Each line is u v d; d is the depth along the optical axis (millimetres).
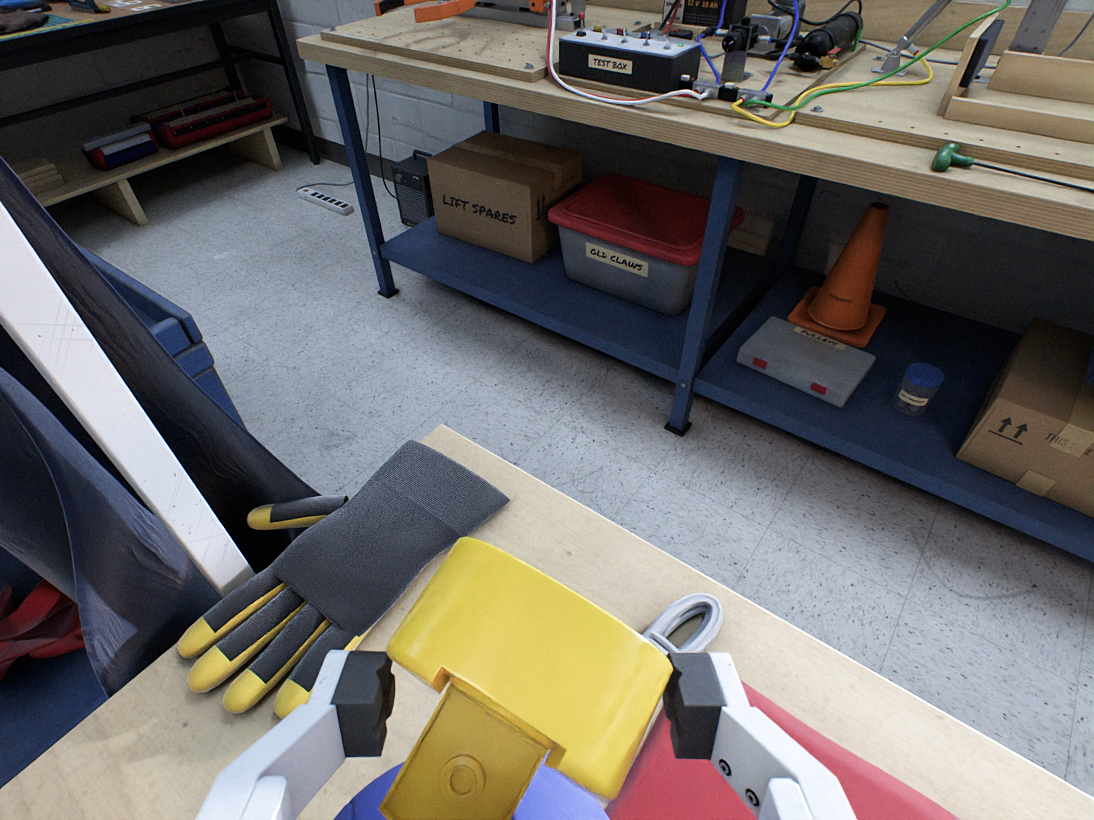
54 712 645
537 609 131
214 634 392
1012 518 1193
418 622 133
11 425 356
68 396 289
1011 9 1253
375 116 2669
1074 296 1492
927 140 950
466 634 128
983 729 1085
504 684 123
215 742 358
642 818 324
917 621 1233
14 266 251
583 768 119
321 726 127
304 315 2075
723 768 133
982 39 935
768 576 1315
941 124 979
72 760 353
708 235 1230
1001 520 1210
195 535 383
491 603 132
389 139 2702
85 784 344
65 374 284
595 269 1726
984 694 1128
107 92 2429
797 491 1478
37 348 271
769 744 121
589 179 2169
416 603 139
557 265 1883
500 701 122
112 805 336
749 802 128
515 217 1811
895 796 329
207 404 422
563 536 455
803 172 1000
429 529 441
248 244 2447
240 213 2650
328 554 420
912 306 1676
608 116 1158
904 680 1150
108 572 385
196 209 2690
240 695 362
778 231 1855
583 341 1662
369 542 426
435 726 156
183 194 2807
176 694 379
